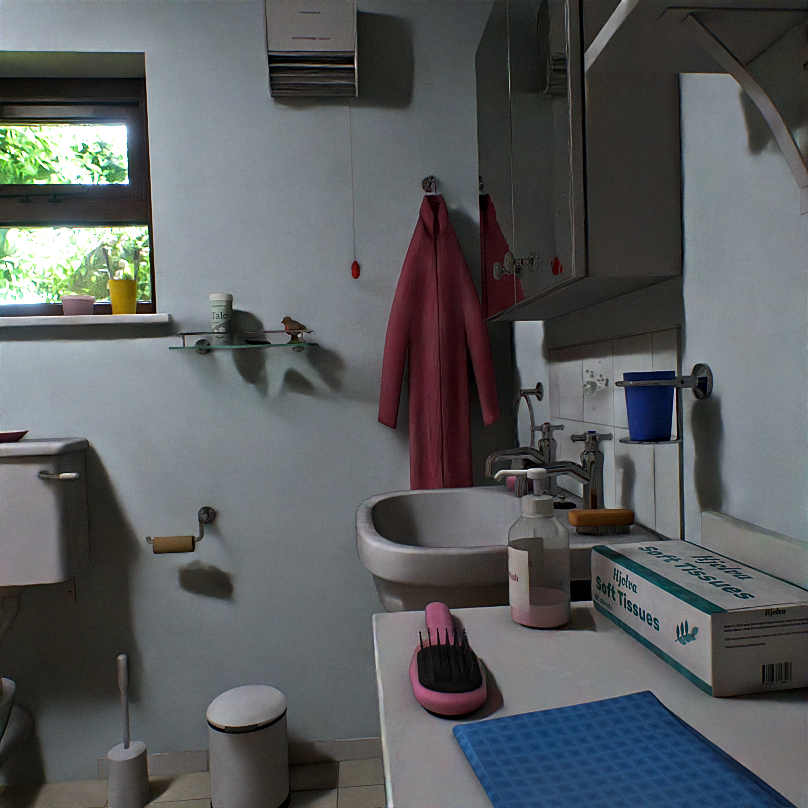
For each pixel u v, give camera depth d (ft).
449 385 5.797
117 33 5.800
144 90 6.305
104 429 5.898
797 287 2.193
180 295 5.915
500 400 6.183
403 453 6.124
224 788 5.253
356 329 6.053
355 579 6.125
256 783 5.247
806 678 1.805
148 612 5.980
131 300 5.969
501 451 4.321
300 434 6.041
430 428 5.827
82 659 5.946
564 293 3.429
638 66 2.398
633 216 2.908
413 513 4.664
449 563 3.003
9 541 5.277
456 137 6.072
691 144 2.832
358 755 6.160
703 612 1.788
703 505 2.837
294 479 6.050
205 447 5.975
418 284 5.753
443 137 6.062
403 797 1.387
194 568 6.001
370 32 5.978
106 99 6.292
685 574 2.097
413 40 6.012
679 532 3.010
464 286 5.797
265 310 5.980
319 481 6.069
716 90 2.628
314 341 6.025
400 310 5.729
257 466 6.019
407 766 1.499
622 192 2.901
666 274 2.929
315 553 6.087
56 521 5.310
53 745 5.949
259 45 5.902
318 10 5.581
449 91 6.053
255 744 5.238
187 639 6.016
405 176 6.045
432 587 3.115
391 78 6.007
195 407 5.957
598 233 2.898
